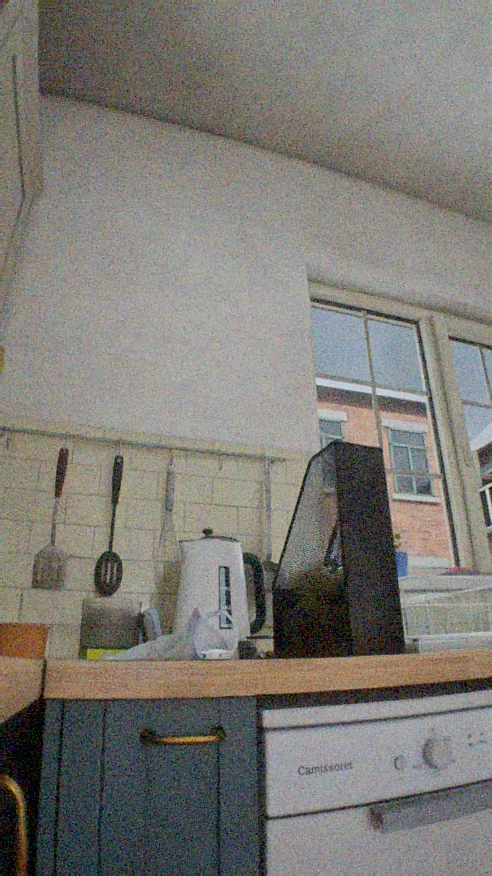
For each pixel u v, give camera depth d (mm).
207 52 1614
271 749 602
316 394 1693
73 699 577
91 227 1541
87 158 1646
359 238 1948
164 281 1554
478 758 684
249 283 1668
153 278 1545
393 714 676
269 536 1269
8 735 548
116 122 1759
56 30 1504
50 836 502
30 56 1119
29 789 776
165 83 1709
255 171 1898
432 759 641
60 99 1716
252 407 1487
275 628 907
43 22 1474
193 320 1535
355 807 609
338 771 617
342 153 1997
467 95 1753
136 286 1512
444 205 2239
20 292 1375
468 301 2032
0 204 1178
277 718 625
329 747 626
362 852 590
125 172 1677
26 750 724
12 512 1146
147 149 1755
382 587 723
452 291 2020
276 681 614
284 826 575
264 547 1322
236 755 601
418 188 2155
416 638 860
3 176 1161
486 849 638
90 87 1701
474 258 2169
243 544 1306
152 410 1375
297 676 624
